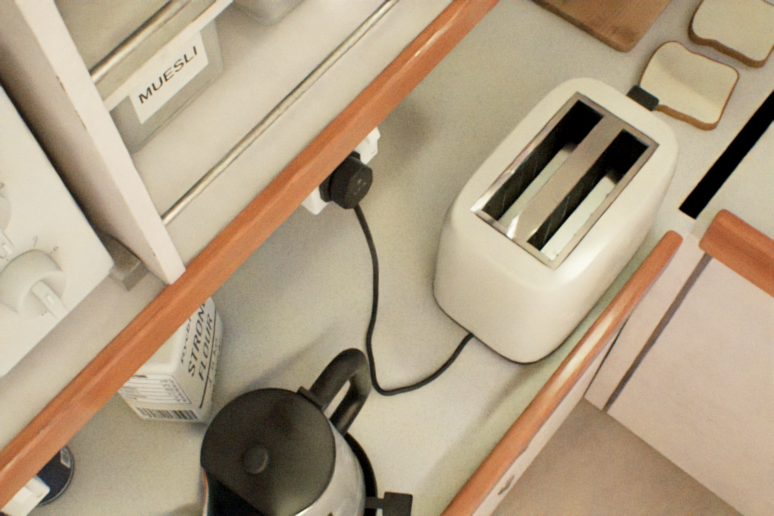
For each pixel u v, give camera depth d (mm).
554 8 1305
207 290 736
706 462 1742
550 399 1052
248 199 752
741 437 1572
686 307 1382
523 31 1305
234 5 830
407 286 1153
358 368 914
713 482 1789
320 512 866
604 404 1871
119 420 1091
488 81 1272
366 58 805
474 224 974
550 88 1266
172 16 540
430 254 1170
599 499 1933
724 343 1385
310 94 791
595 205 1059
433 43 799
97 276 698
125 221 642
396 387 1102
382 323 1134
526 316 985
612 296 1144
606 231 968
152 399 995
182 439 1081
